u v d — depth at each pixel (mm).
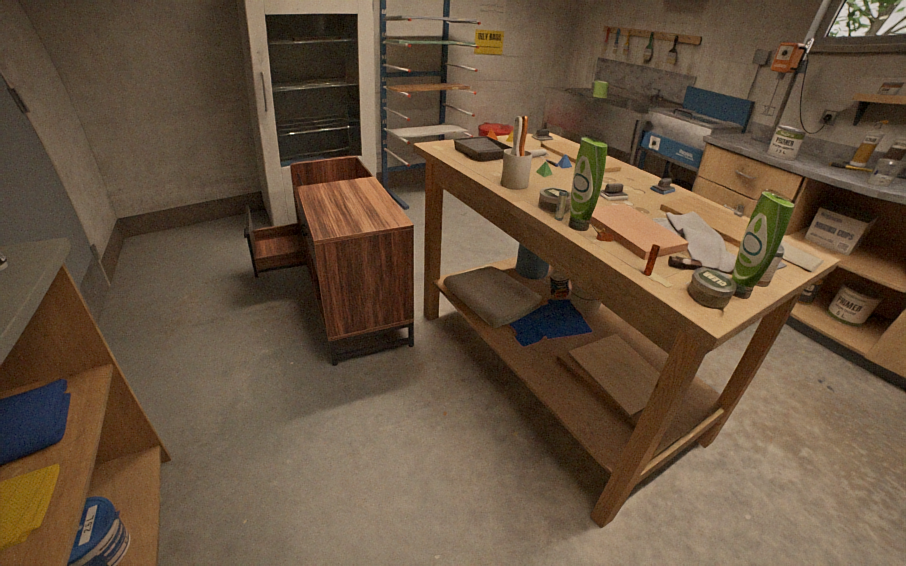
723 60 2703
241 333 2007
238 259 2597
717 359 2008
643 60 3280
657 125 2833
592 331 1788
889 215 2104
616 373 1536
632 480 1129
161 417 1533
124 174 2588
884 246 2150
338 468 1435
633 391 1458
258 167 3022
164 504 1241
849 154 2197
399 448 1529
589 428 1353
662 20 3018
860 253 2070
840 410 1718
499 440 1583
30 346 979
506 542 1239
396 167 3622
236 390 1697
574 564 1178
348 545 1201
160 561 1098
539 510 1337
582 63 3868
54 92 2067
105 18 2166
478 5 3257
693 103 2949
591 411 1416
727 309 843
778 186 2103
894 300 2164
